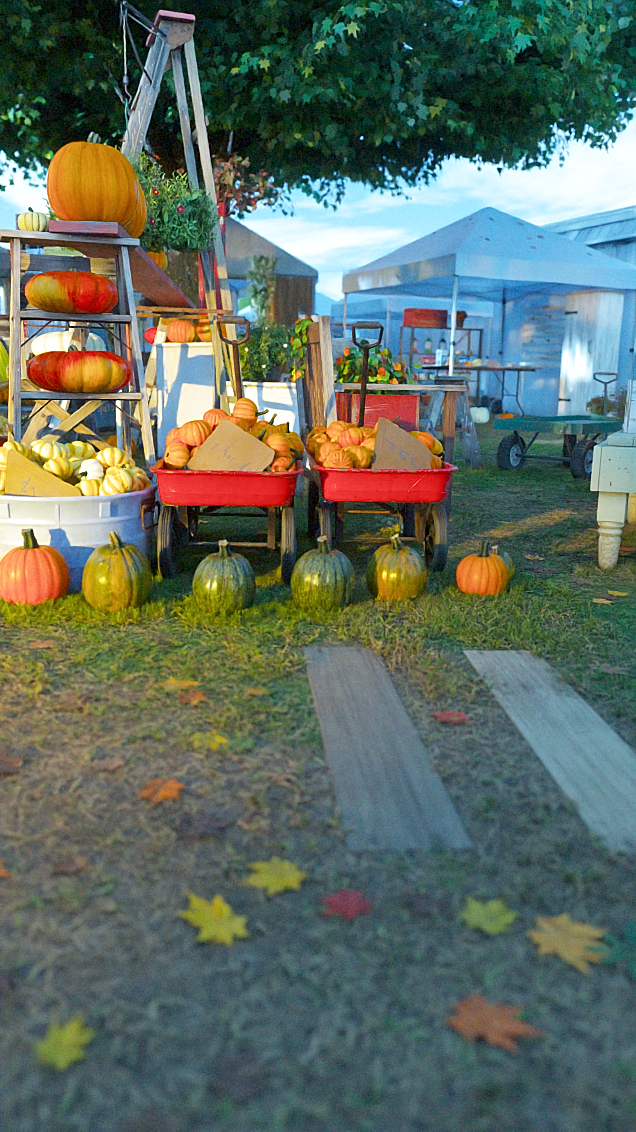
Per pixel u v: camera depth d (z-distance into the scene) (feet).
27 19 19.125
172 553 8.486
